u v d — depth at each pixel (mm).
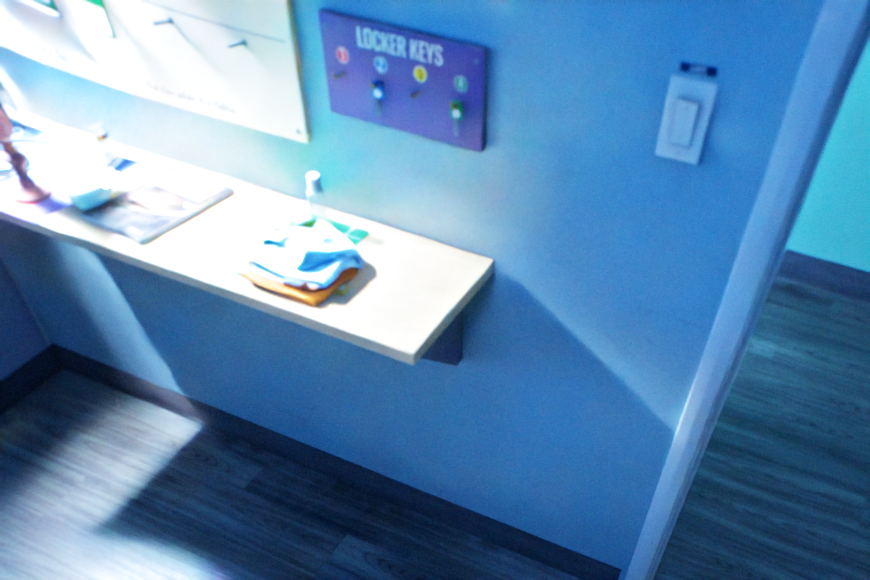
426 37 1180
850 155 2649
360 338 1288
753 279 1238
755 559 2154
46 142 1642
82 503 2181
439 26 1177
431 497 2134
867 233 2810
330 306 1327
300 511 2196
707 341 1373
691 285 1307
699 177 1169
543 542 2049
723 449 2432
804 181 1145
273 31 1287
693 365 1423
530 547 2094
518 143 1260
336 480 2279
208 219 1487
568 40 1109
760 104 1058
